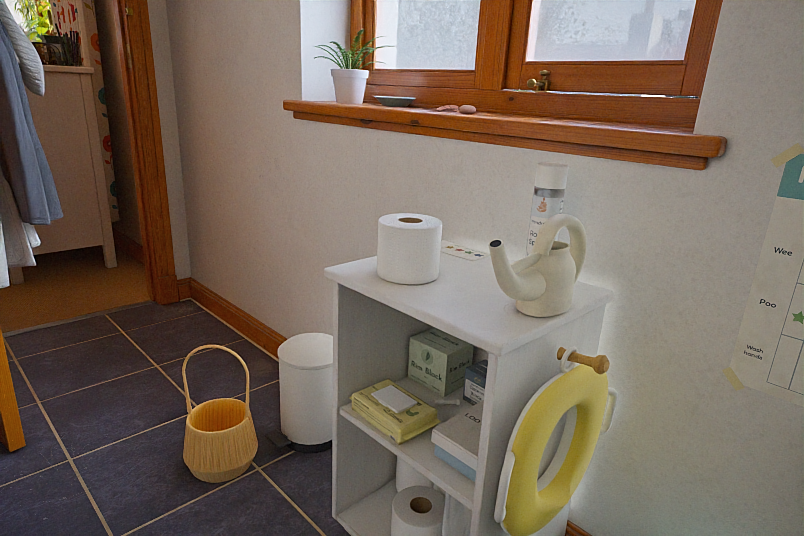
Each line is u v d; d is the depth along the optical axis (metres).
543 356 0.830
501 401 0.775
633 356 0.954
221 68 1.830
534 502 0.835
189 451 1.296
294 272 1.743
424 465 0.914
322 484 1.327
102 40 2.625
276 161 1.691
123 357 1.881
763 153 0.757
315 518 1.224
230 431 1.284
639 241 0.906
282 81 1.581
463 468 0.891
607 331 0.980
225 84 1.832
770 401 0.811
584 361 0.803
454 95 1.343
